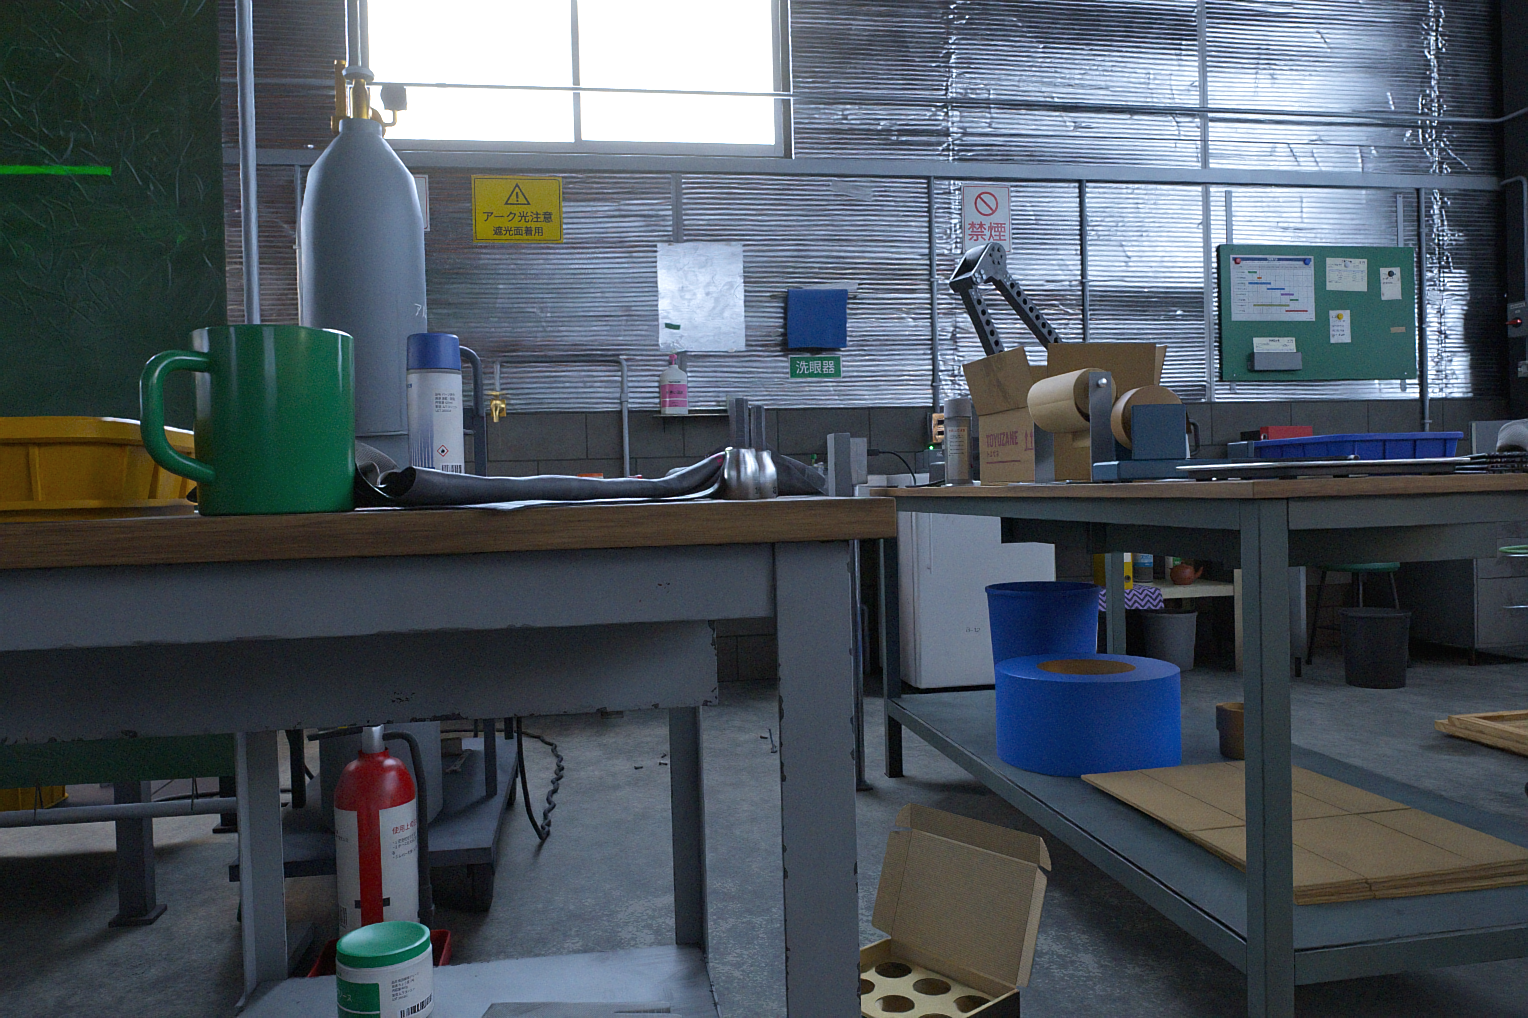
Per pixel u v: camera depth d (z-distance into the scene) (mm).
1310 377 5215
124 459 577
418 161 4537
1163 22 5090
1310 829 1793
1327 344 5228
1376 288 5266
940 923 1838
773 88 4860
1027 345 5003
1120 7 5055
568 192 4664
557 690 771
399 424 2189
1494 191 5386
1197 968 1859
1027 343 5003
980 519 4306
